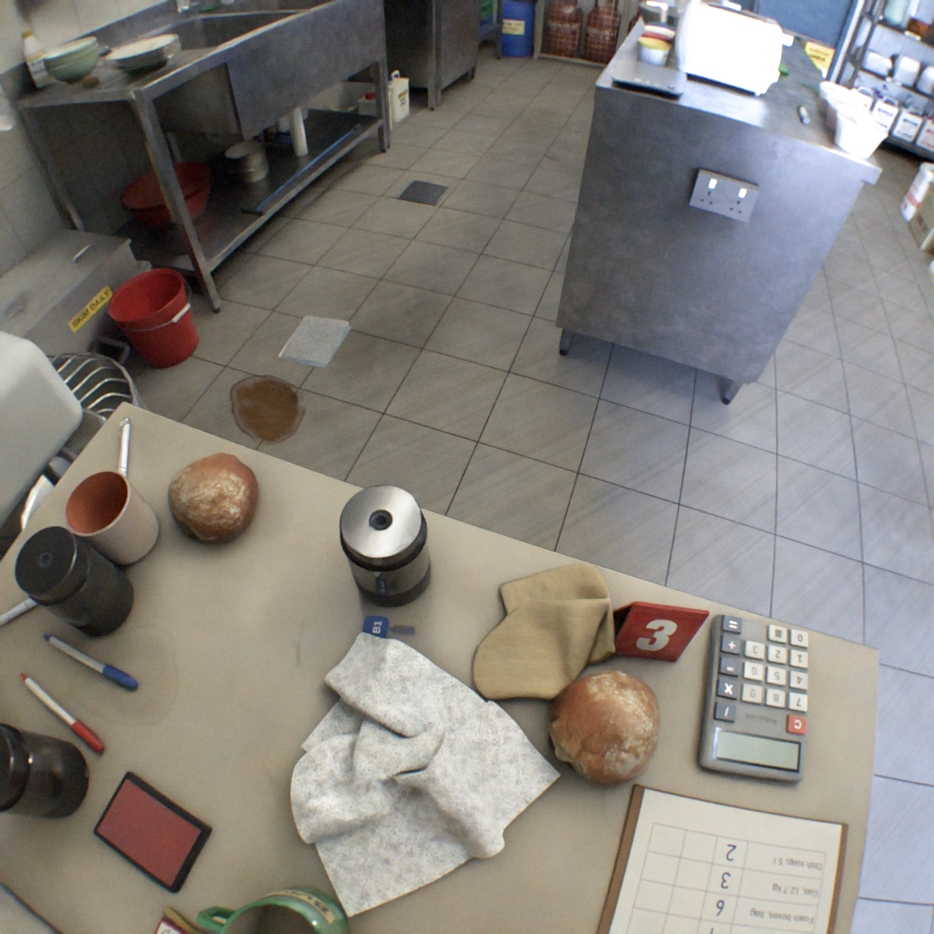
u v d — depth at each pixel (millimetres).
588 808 420
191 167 1958
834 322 1977
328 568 549
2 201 1435
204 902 358
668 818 409
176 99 1585
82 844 372
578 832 408
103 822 378
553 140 2819
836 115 1016
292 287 1974
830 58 3037
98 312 1593
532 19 3651
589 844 402
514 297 1953
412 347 1788
